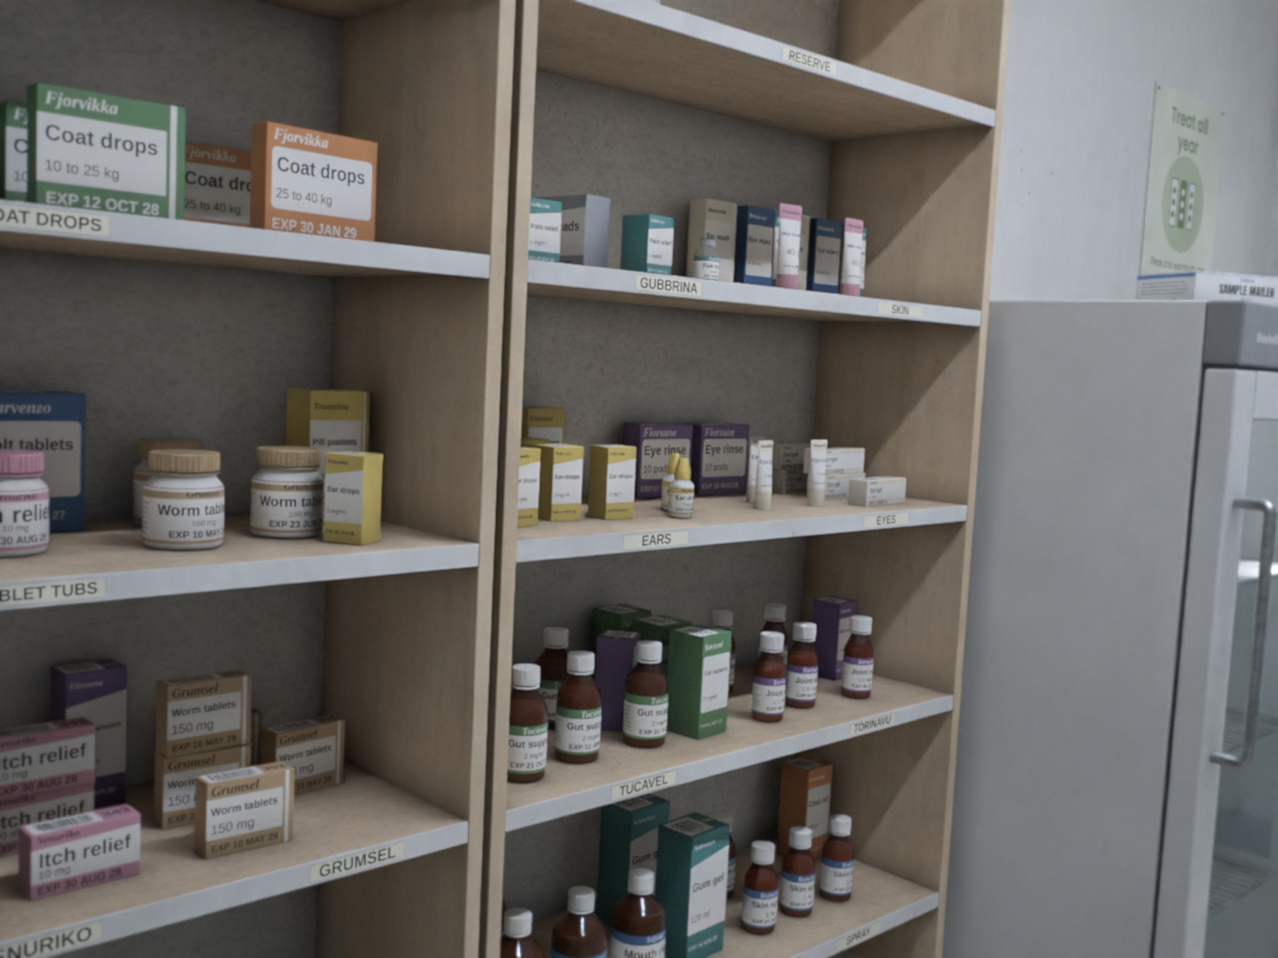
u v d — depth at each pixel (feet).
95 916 3.386
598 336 5.648
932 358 6.202
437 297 4.251
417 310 4.338
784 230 5.398
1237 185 10.234
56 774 3.796
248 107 4.438
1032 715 6.093
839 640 6.317
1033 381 6.043
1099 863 5.867
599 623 5.662
